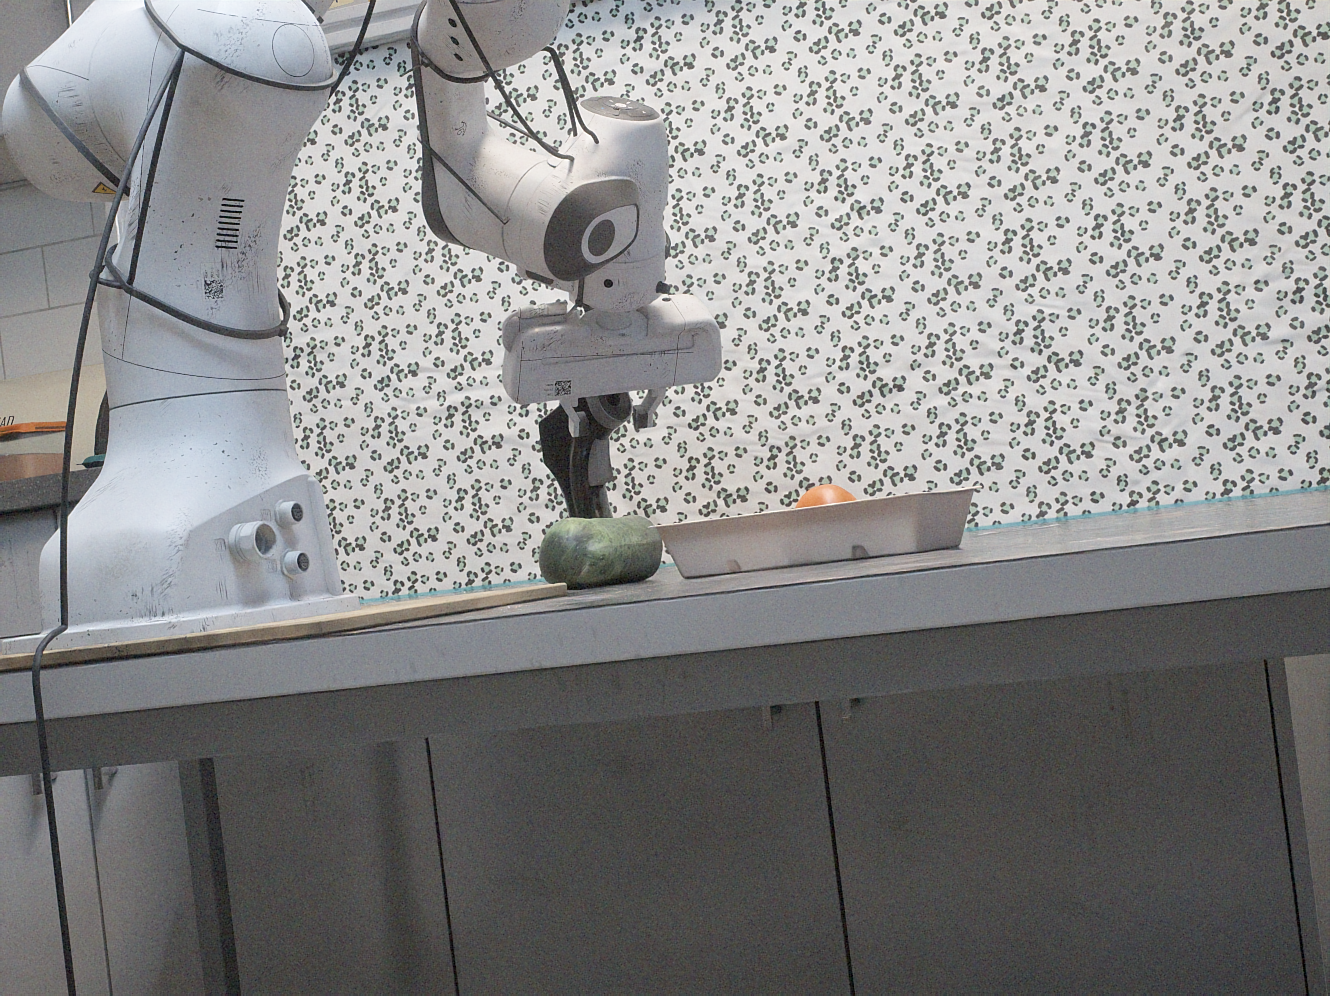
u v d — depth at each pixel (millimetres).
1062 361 2462
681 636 1225
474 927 2940
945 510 1636
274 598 1466
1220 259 2400
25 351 3884
